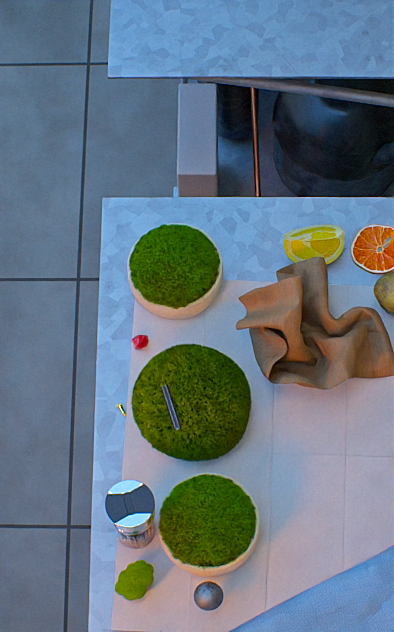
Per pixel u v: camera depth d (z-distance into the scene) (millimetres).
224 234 1724
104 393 1649
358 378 1653
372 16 1842
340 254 1713
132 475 1611
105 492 1604
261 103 2466
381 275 1702
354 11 1845
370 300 1690
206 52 1823
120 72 1812
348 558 1573
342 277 1702
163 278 1634
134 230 1728
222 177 2412
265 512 1594
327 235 1687
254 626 1528
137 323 1681
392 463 1614
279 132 2256
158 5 1851
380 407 1639
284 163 2303
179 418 1563
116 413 1640
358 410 1638
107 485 1608
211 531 1515
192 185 2190
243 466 1614
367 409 1639
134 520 1475
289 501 1598
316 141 2183
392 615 1533
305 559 1573
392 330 1675
